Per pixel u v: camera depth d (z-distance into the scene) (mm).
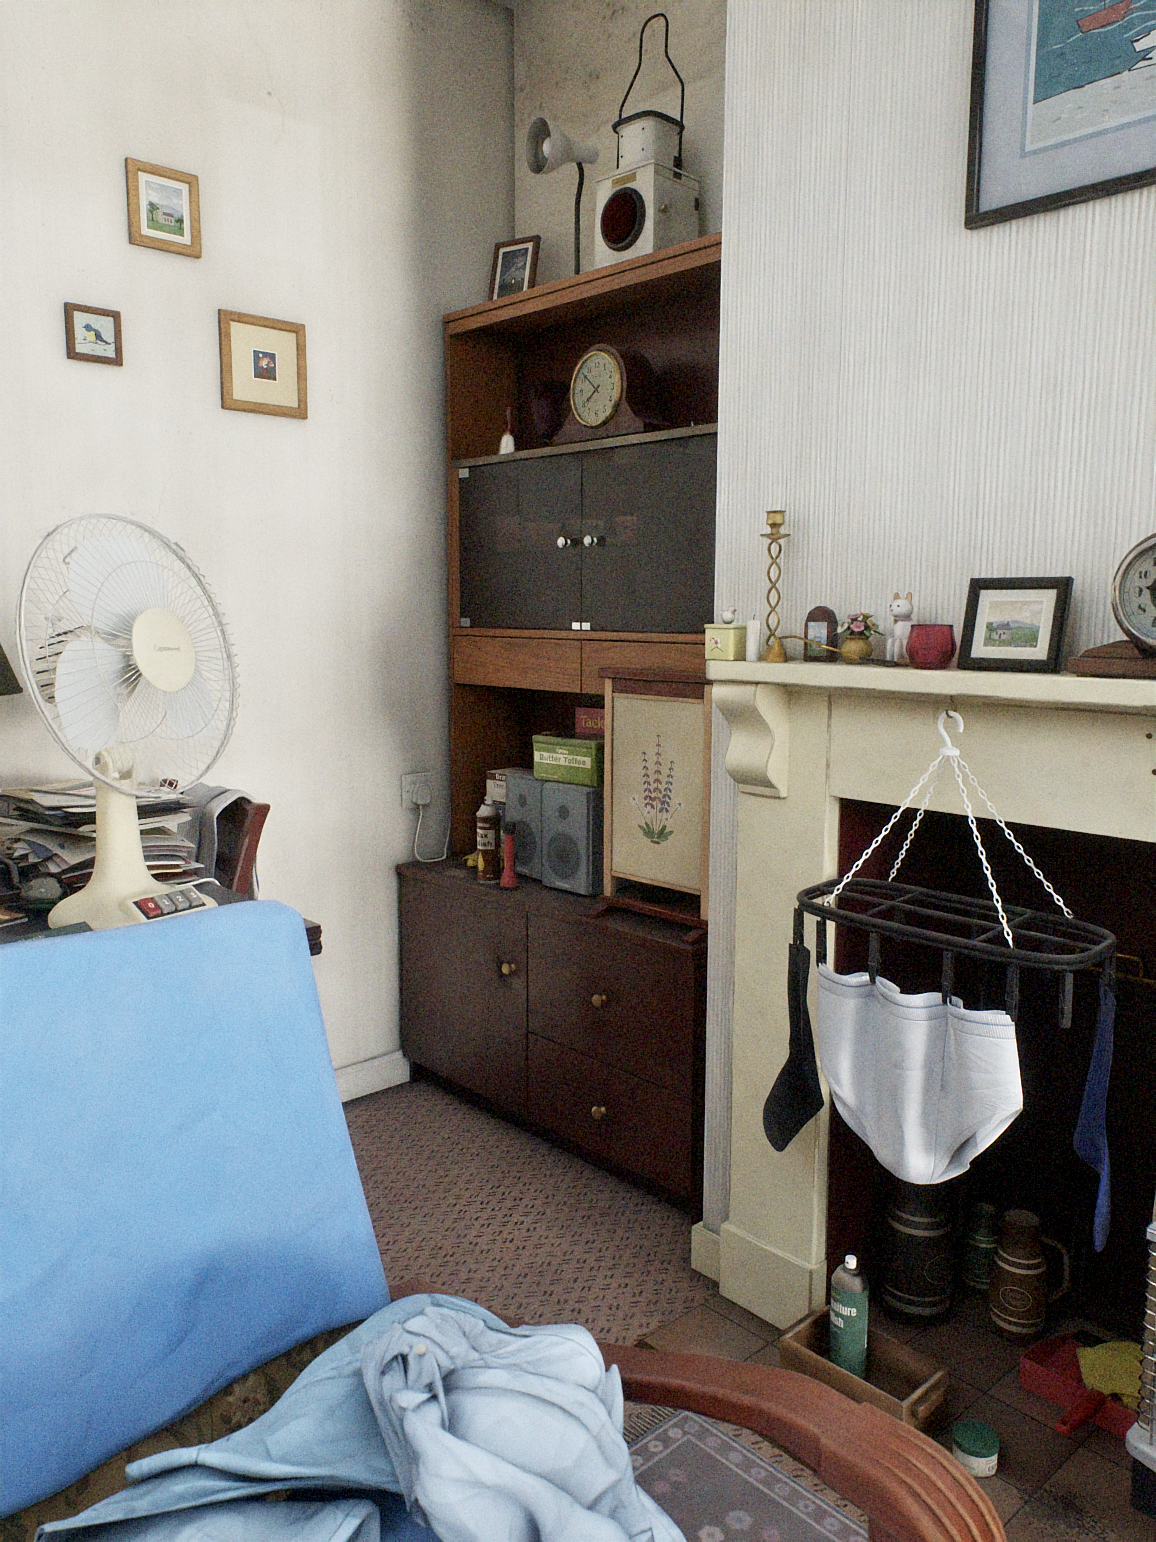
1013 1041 1496
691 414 2619
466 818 3068
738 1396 945
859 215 1763
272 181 2578
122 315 2390
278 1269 1242
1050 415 1577
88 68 2303
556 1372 935
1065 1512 1612
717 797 2067
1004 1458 1712
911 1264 1998
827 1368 1786
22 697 2331
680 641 2411
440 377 2923
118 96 2345
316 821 2809
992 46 1584
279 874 2756
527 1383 911
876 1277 2097
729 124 1924
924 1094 1600
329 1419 926
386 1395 929
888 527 1771
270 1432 917
